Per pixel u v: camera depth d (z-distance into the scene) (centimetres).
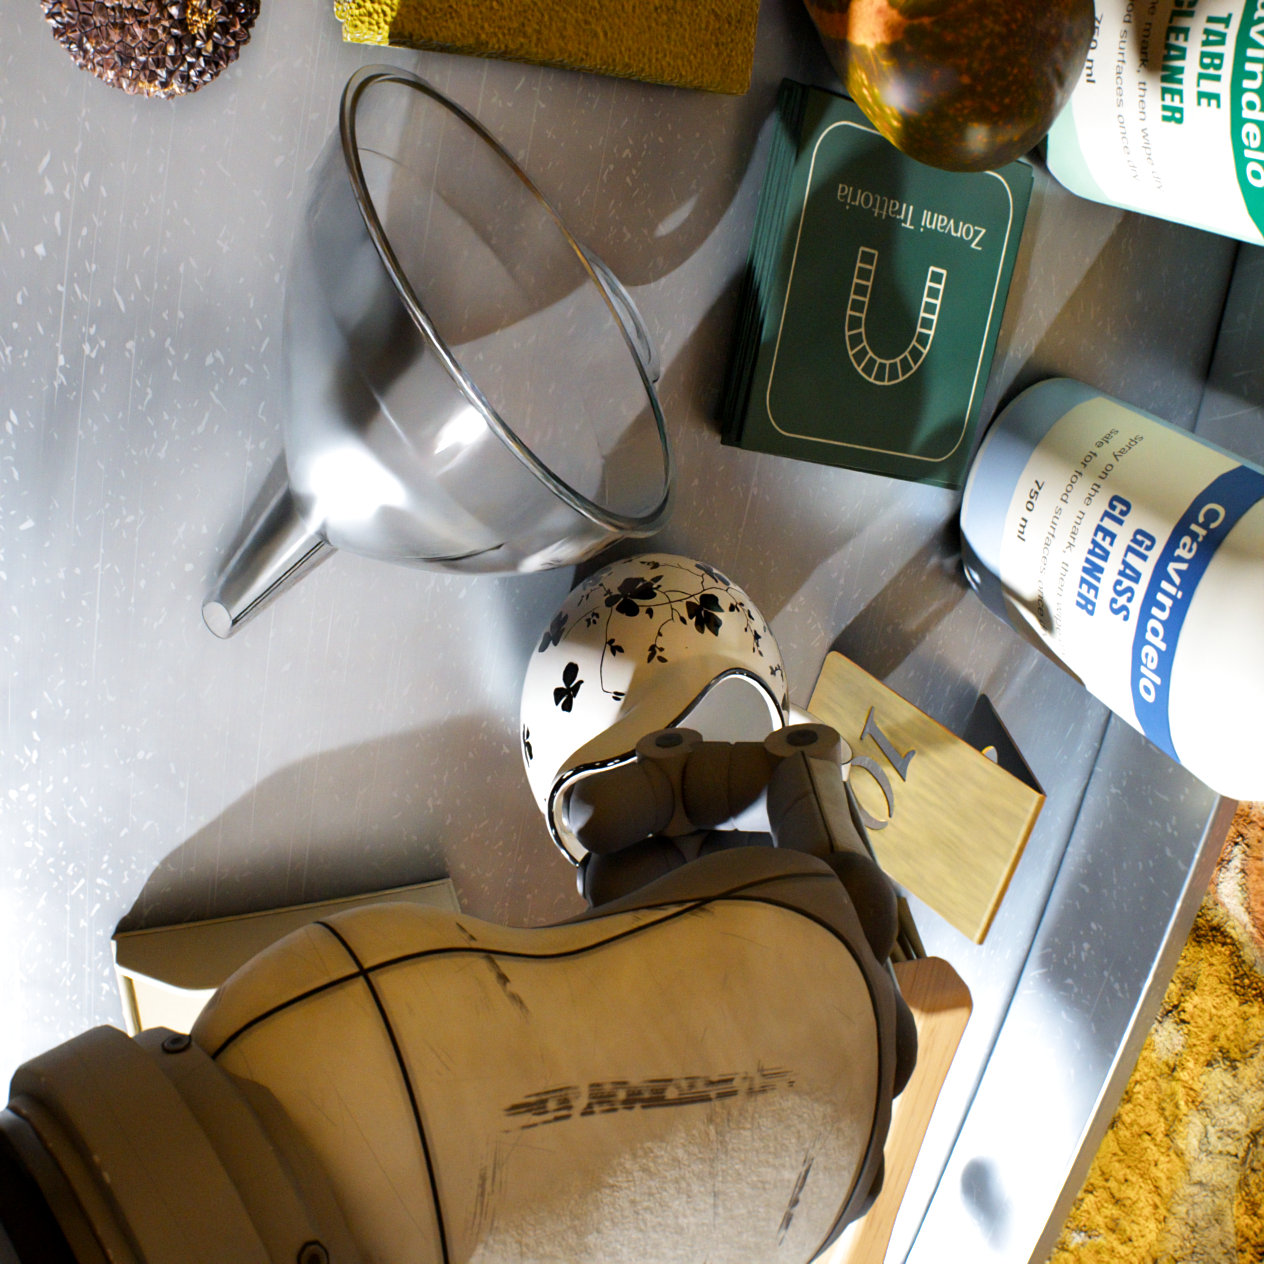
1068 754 45.8
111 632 31.3
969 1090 50.9
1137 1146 46.5
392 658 34.4
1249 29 25.7
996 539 37.3
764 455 36.5
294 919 35.1
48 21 22.8
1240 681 27.4
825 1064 15.0
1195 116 28.0
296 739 34.1
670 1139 13.9
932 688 41.9
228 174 28.8
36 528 29.8
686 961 14.6
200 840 34.1
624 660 30.2
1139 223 39.0
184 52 23.2
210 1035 12.9
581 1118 13.4
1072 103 33.0
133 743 32.5
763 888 15.5
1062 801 46.6
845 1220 16.3
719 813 21.8
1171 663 29.4
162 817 33.4
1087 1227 48.8
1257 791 28.5
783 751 21.2
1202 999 44.1
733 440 34.3
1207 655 28.2
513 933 14.7
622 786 21.8
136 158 28.0
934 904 36.0
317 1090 12.4
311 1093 12.3
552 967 14.2
